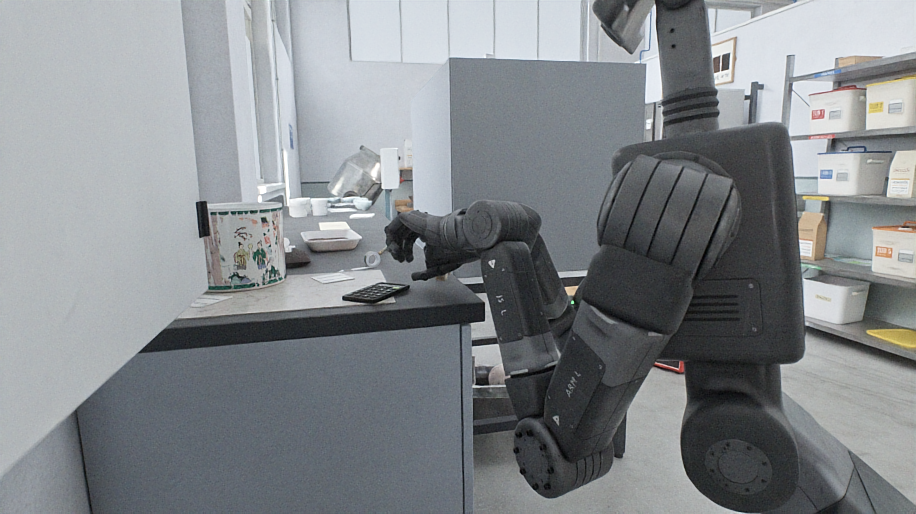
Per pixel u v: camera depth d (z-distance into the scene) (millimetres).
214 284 894
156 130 459
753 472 525
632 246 413
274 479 772
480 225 651
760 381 541
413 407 809
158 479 730
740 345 493
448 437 832
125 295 374
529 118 1590
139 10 432
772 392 539
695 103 578
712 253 388
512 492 1702
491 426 1750
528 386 599
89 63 337
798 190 3652
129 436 712
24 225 257
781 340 475
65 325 290
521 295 625
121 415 705
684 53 587
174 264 489
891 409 2217
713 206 381
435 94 1761
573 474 554
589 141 1647
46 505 615
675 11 584
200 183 1364
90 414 695
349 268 1118
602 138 1655
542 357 613
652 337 448
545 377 606
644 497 1661
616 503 1634
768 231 467
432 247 848
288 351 747
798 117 3619
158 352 704
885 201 2659
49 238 279
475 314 809
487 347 3113
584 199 1675
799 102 3604
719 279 494
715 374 563
